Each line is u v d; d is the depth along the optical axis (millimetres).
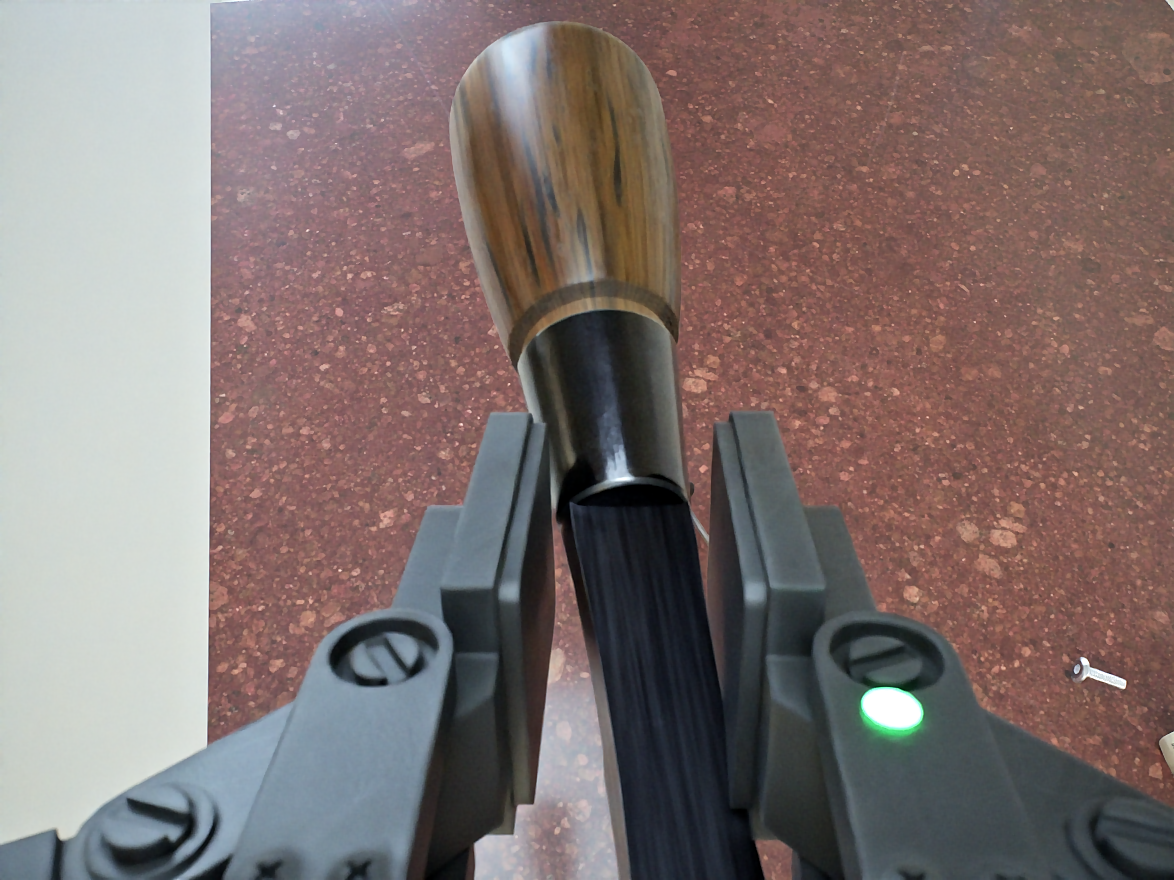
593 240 142
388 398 541
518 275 145
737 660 96
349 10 716
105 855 73
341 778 72
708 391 551
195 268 588
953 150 659
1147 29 732
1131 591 495
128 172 627
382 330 566
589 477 124
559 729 450
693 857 100
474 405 541
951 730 74
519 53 165
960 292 594
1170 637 483
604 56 166
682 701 111
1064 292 597
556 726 450
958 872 63
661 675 112
